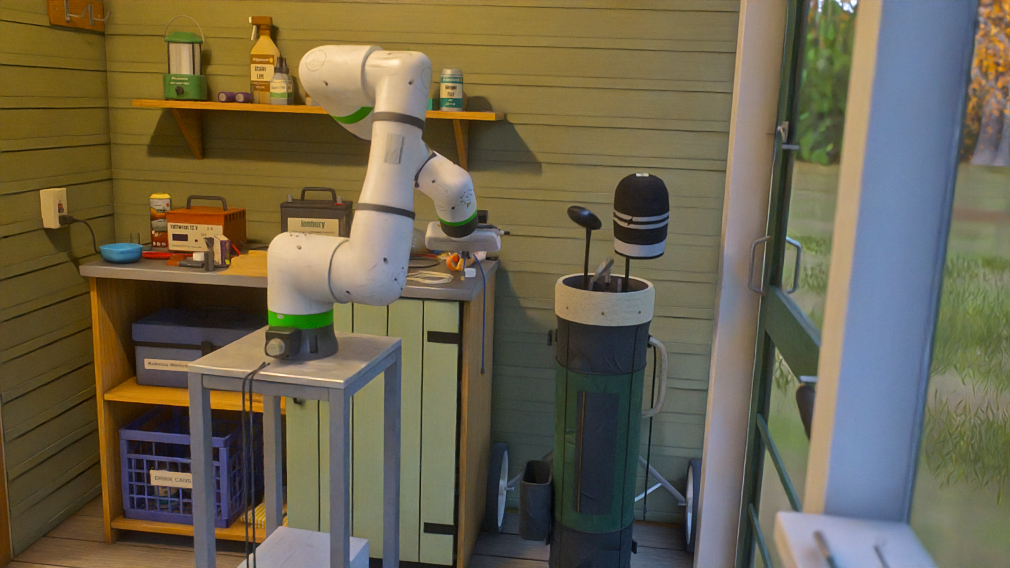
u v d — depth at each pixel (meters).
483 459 2.778
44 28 2.527
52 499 2.696
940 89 0.881
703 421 2.806
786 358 1.701
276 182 2.836
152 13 2.786
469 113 2.521
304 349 1.818
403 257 1.758
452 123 2.730
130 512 2.635
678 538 2.790
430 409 2.387
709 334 2.754
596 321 2.102
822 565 0.869
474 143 2.734
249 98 2.695
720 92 2.611
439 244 2.364
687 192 2.679
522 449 2.907
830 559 0.846
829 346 0.994
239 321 2.637
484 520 2.862
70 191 2.692
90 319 2.830
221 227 2.610
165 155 2.871
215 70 2.791
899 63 0.882
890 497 0.968
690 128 2.638
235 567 2.525
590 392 2.151
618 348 2.123
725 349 2.062
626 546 2.276
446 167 2.170
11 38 2.395
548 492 2.263
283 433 2.991
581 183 2.715
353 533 2.490
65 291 2.692
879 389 0.947
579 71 2.651
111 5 2.798
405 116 1.753
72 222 2.586
